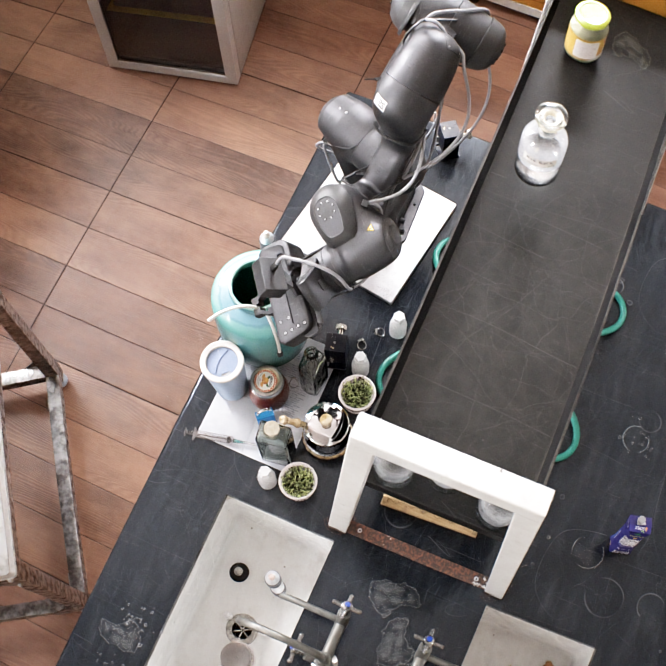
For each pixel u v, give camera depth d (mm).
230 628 2174
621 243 1539
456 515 1718
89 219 3260
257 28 3536
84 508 2900
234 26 3211
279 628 2172
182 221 3247
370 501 2075
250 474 2103
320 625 1982
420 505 1705
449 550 2032
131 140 3370
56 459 2841
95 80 3472
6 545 2074
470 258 1535
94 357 3078
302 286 1760
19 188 3314
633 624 1960
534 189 1578
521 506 1287
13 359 3084
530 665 2124
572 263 1528
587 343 1479
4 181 3327
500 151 1606
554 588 1995
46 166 3345
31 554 2850
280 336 1842
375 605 1994
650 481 2072
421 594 2000
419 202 2308
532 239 1545
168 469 2111
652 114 1629
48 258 3211
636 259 2267
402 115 1688
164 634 2017
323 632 1976
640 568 2004
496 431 1432
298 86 3434
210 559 2160
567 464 2093
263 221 3239
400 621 1980
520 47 3480
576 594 1989
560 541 2032
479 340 1485
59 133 3392
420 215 2305
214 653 2154
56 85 3470
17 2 3630
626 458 2093
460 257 1536
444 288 1518
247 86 3440
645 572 2000
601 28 1572
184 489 2094
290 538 2230
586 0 1723
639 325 2206
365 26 3527
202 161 3330
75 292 3162
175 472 2108
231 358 2027
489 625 2157
